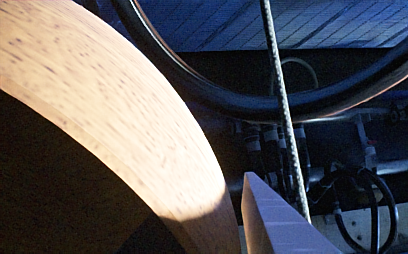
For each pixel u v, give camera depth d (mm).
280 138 3204
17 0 133
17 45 124
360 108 3550
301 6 3023
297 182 451
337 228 3318
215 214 140
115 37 146
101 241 207
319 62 3844
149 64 150
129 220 201
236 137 3551
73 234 211
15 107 196
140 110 133
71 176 207
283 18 3118
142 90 137
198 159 141
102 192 204
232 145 3532
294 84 3751
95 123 124
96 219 207
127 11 955
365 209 3399
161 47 942
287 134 457
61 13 138
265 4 471
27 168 210
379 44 3615
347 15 3205
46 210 212
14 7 131
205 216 136
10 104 196
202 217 135
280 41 3349
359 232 3355
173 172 132
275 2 2940
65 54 128
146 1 2729
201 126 3205
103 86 129
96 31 141
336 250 140
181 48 3215
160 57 937
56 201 211
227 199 150
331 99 765
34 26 129
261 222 150
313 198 2930
